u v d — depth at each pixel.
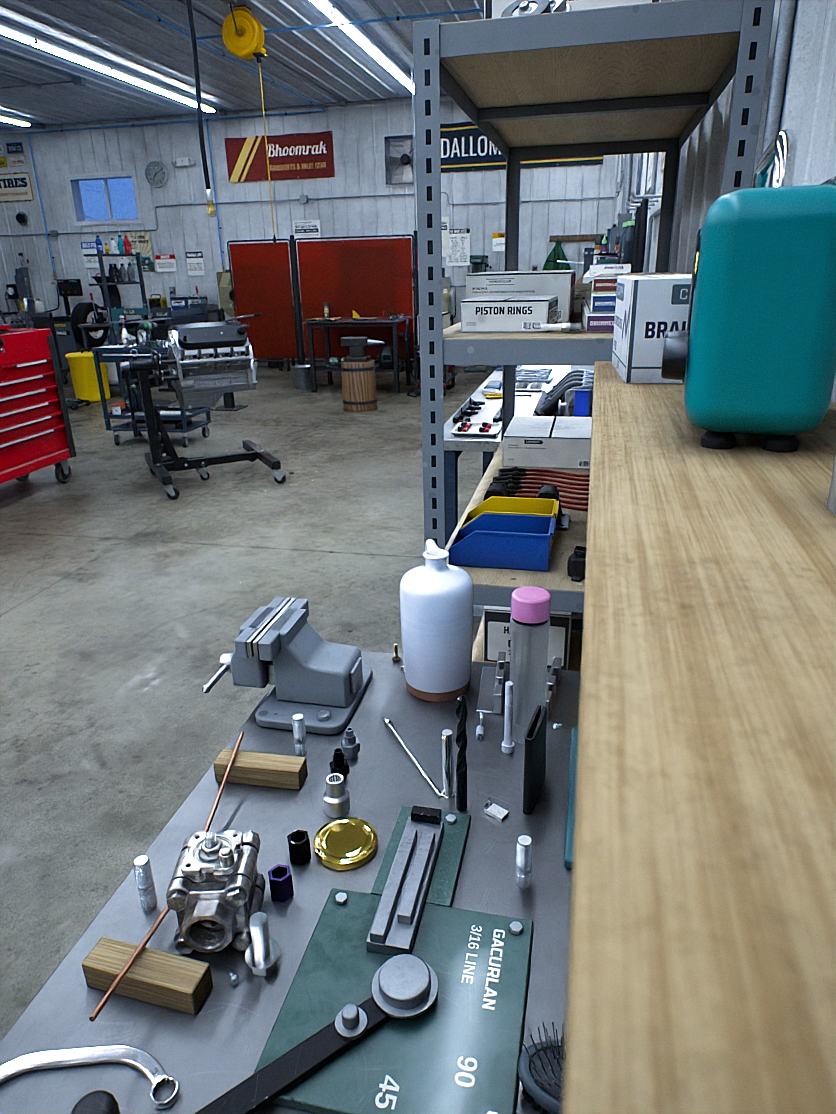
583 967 0.133
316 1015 0.615
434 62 1.067
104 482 5.710
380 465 5.987
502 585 1.342
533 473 2.001
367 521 4.686
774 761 0.186
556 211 10.491
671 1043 0.120
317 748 0.972
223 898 0.668
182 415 6.626
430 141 1.105
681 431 0.540
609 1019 0.124
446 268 11.095
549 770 0.918
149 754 2.483
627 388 0.725
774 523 0.350
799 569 0.298
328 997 0.629
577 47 1.157
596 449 0.495
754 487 0.405
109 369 9.604
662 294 0.717
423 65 1.072
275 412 8.294
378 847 0.804
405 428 7.313
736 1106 0.111
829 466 0.441
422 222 1.148
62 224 12.189
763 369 0.449
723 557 0.312
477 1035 0.595
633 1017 0.124
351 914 0.709
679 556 0.315
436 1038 0.594
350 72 8.847
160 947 0.692
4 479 5.046
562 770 0.918
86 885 1.959
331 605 3.539
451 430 2.798
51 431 5.456
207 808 0.869
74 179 11.877
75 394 9.290
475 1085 0.559
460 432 2.686
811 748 0.190
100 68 8.150
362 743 0.979
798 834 0.162
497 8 1.303
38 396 5.356
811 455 0.467
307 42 7.565
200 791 0.897
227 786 0.905
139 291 12.285
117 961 0.647
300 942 0.693
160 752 2.492
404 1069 0.572
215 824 0.843
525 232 10.675
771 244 0.426
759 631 0.250
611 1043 0.120
